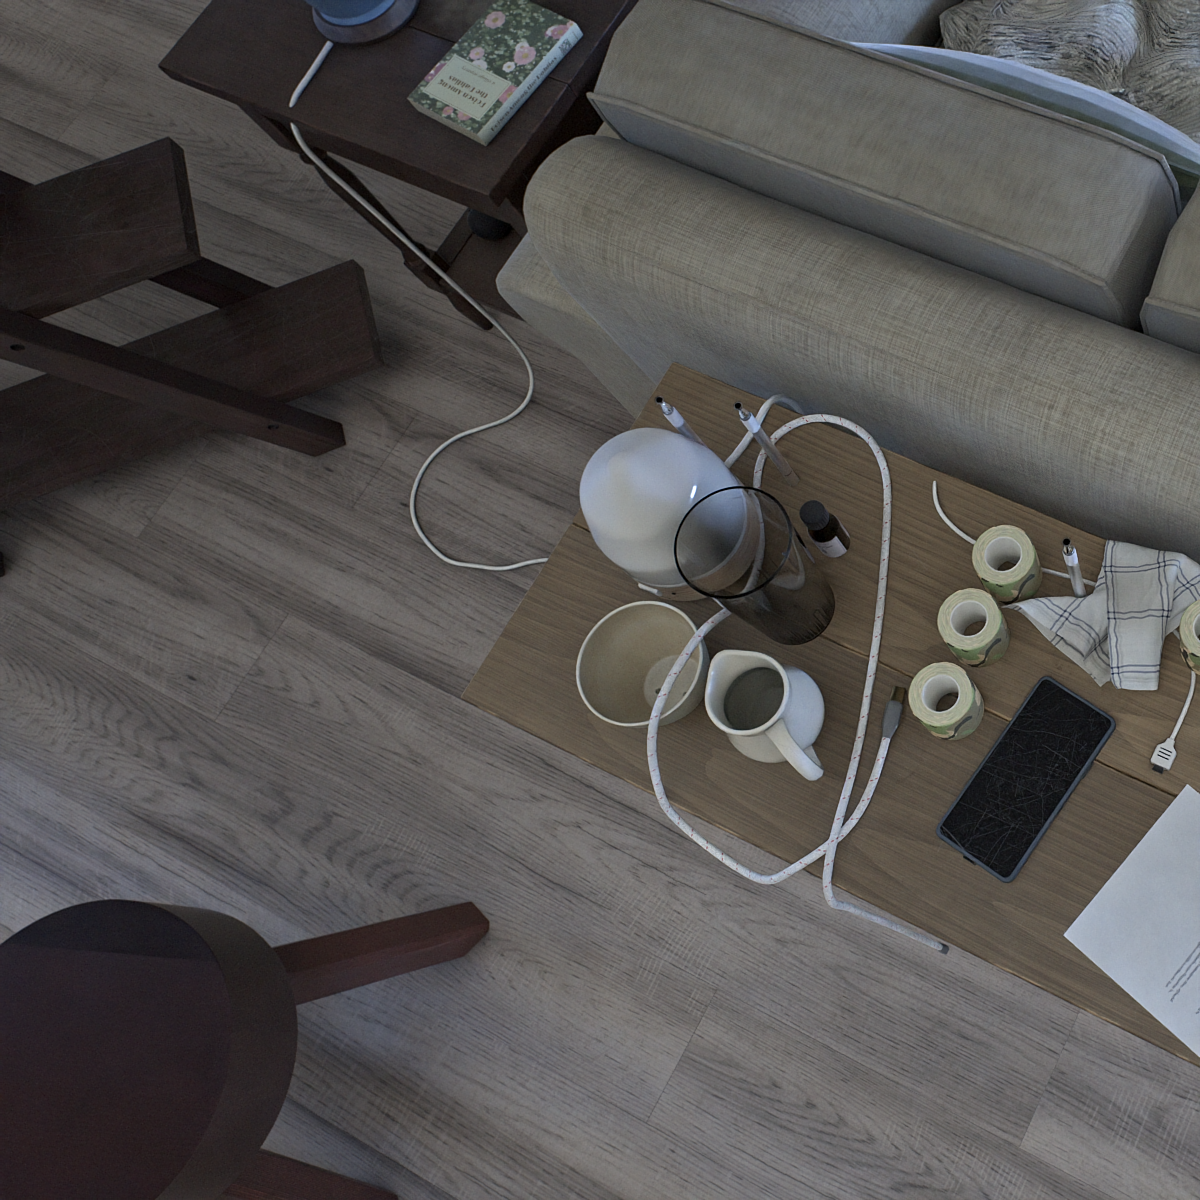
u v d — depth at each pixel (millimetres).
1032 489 1089
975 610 976
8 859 1829
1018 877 933
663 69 1077
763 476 1061
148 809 1839
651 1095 1653
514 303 1391
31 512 2024
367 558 1952
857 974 1687
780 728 885
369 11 1449
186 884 1796
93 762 1870
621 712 961
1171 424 963
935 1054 1645
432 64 1456
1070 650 985
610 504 908
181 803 1838
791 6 1453
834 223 1081
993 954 915
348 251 2154
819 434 1071
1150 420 965
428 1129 1659
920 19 1614
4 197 1682
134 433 1921
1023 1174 1589
